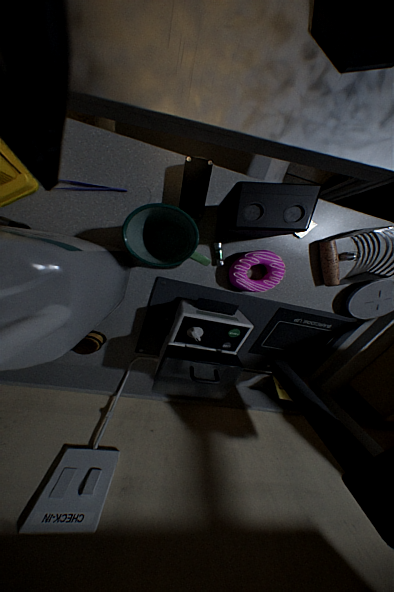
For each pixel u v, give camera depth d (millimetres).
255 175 768
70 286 140
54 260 127
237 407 412
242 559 206
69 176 245
